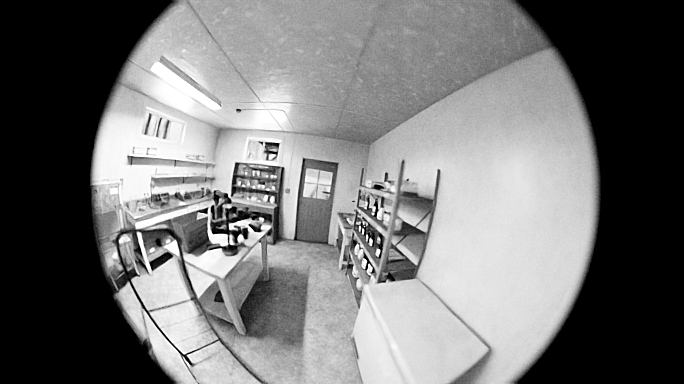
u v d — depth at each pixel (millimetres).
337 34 617
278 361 608
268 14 364
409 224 1511
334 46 739
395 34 543
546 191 234
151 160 884
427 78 888
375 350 575
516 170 444
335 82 1233
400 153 1969
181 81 499
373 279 1400
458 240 856
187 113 1482
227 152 2958
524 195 384
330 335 1080
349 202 3570
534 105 224
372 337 674
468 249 743
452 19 260
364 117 2015
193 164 2118
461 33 322
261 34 527
